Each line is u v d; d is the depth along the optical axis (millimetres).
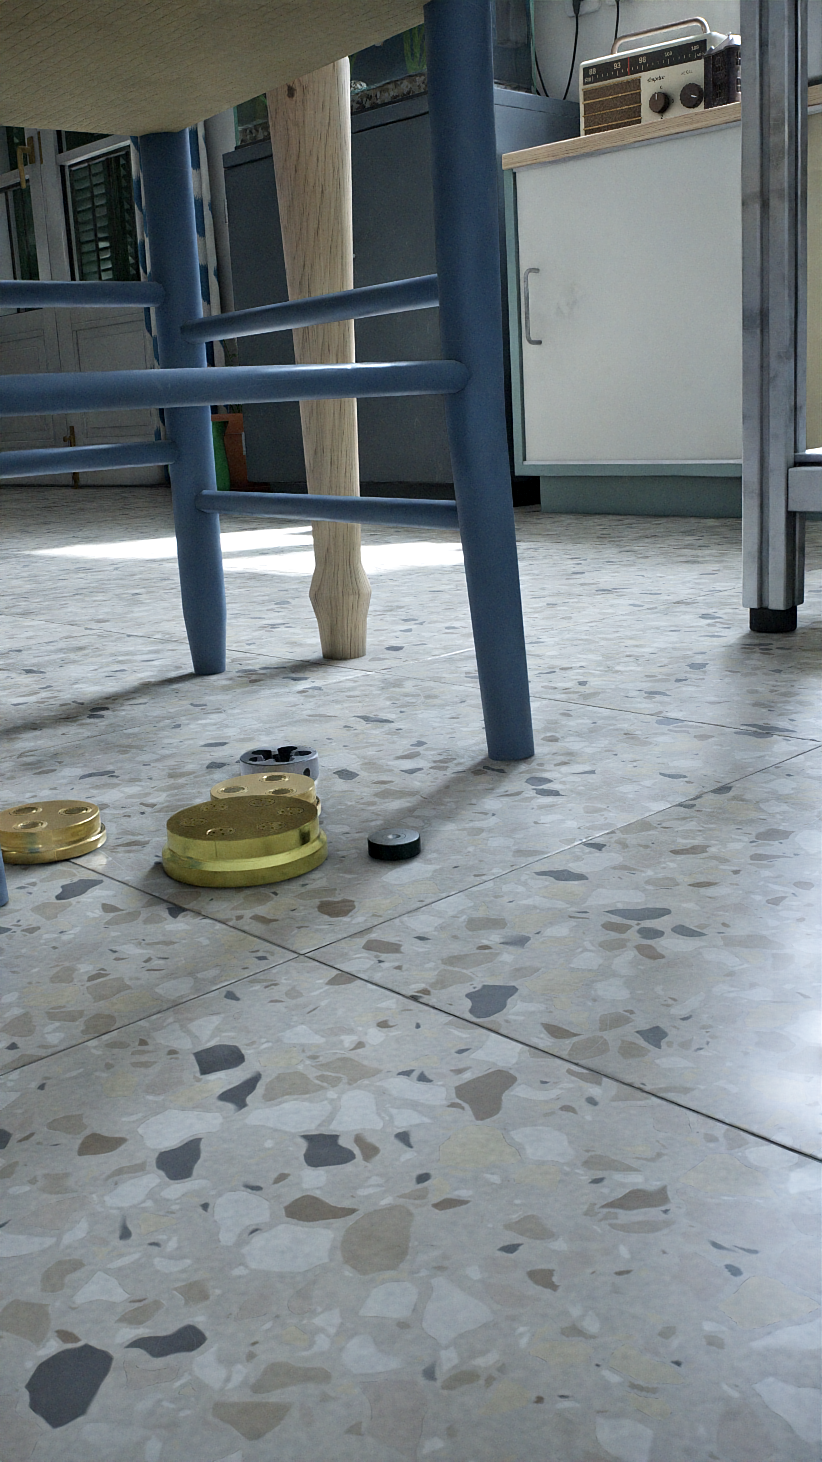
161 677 1099
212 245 3479
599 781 736
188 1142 392
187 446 1051
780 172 1049
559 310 2291
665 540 1898
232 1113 407
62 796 764
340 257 1054
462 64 706
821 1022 444
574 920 543
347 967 510
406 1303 316
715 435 2119
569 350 2293
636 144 2108
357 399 2729
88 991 500
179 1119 405
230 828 616
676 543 1853
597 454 2295
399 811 702
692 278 2091
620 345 2215
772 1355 291
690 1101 399
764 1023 446
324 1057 440
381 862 625
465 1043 444
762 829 641
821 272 1956
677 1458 264
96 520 2892
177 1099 417
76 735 912
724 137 2000
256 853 601
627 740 819
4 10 676
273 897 588
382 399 2676
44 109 898
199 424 1050
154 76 830
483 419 750
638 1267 324
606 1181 361
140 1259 338
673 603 1337
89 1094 423
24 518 3091
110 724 939
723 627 1186
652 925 533
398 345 2613
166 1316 315
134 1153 387
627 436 2242
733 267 2035
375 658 1129
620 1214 346
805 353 1106
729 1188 354
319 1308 316
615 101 2275
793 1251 326
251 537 2286
